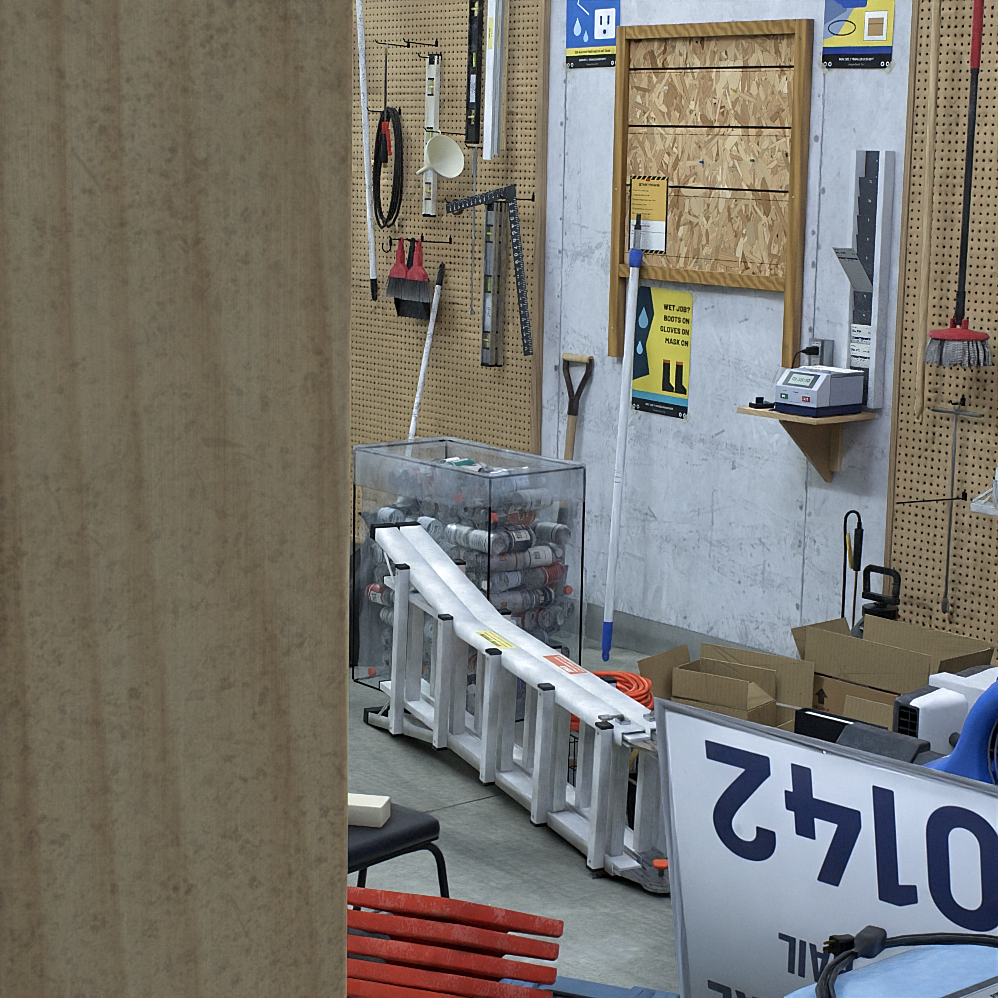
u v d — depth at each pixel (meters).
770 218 6.792
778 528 6.915
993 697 3.992
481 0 7.730
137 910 0.459
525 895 5.078
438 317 8.164
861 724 4.867
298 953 0.489
